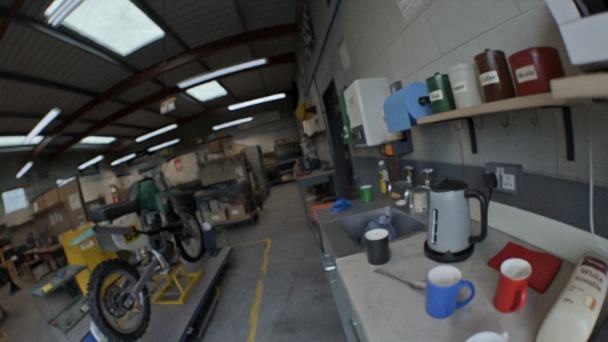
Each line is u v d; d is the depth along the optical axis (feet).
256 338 4.706
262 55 16.672
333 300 5.749
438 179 3.116
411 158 3.875
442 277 1.308
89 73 8.918
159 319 4.745
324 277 7.080
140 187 5.712
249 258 9.816
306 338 4.473
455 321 1.052
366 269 2.103
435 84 1.958
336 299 4.626
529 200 1.359
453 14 1.649
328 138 11.099
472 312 1.044
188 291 6.055
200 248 8.832
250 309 6.006
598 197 0.445
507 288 0.854
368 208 4.227
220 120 32.434
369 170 6.469
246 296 6.756
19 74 3.659
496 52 1.041
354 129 4.547
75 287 6.260
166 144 29.754
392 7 2.768
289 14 11.258
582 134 0.580
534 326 0.578
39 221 7.740
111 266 3.611
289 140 32.077
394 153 3.717
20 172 9.666
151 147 32.401
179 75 15.628
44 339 2.659
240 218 14.732
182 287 6.585
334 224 3.821
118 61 9.506
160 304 5.530
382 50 3.719
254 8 9.881
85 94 10.373
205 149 32.925
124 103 15.581
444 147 2.790
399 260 2.078
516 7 0.772
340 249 2.837
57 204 7.819
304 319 5.196
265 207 19.910
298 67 16.311
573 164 0.740
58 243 7.173
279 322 5.239
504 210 1.721
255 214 16.323
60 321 2.547
